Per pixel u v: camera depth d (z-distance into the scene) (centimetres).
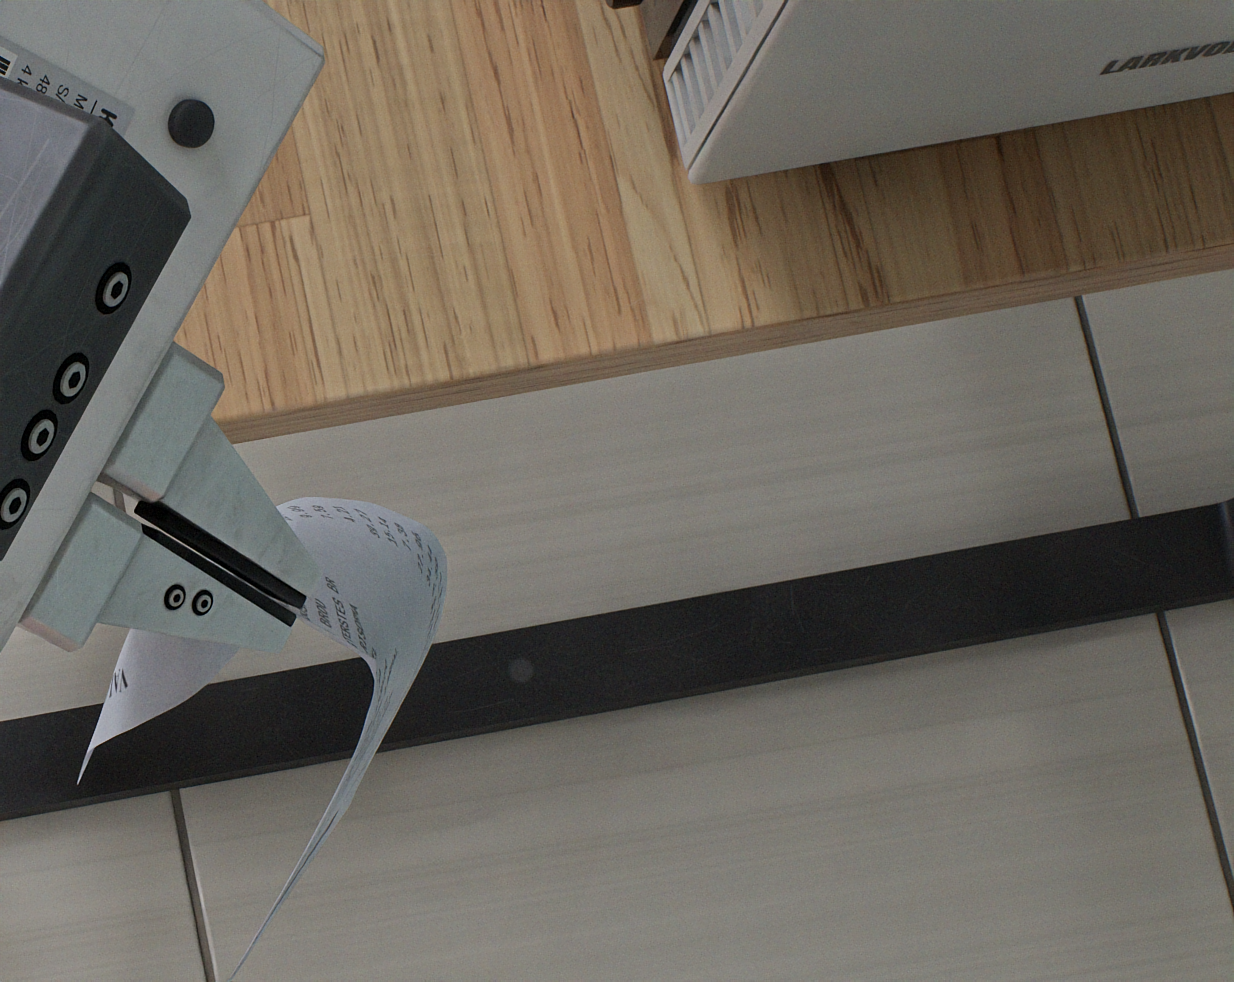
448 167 75.9
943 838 147.0
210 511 44.6
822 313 75.3
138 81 41.0
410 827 147.0
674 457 150.8
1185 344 152.3
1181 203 75.9
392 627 50.6
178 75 41.3
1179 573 147.0
